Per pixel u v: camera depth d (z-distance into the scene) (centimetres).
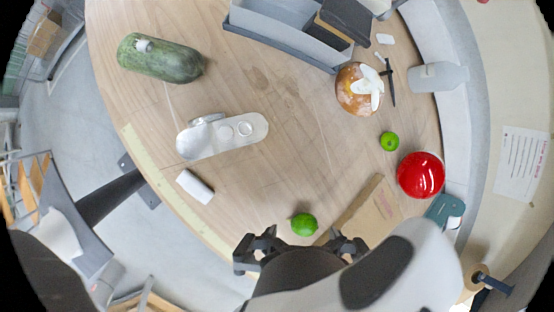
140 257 90.7
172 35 17.6
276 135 24.7
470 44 19.2
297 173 26.5
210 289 114.7
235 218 24.2
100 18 10.8
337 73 26.6
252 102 23.0
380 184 29.7
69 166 59.9
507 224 18.6
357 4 14.9
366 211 29.5
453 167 39.9
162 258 98.2
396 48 31.2
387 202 31.5
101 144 74.8
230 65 21.3
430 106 38.5
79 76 55.9
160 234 97.2
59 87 44.1
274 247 15.2
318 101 26.1
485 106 23.7
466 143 31.6
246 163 23.8
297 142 25.8
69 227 14.8
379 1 13.4
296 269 8.2
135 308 62.7
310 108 25.8
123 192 51.4
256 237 18.3
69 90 52.3
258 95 23.1
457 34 21.1
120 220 83.9
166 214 98.2
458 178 39.0
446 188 46.4
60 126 51.5
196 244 107.5
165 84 18.6
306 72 24.9
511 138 16.7
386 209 31.7
